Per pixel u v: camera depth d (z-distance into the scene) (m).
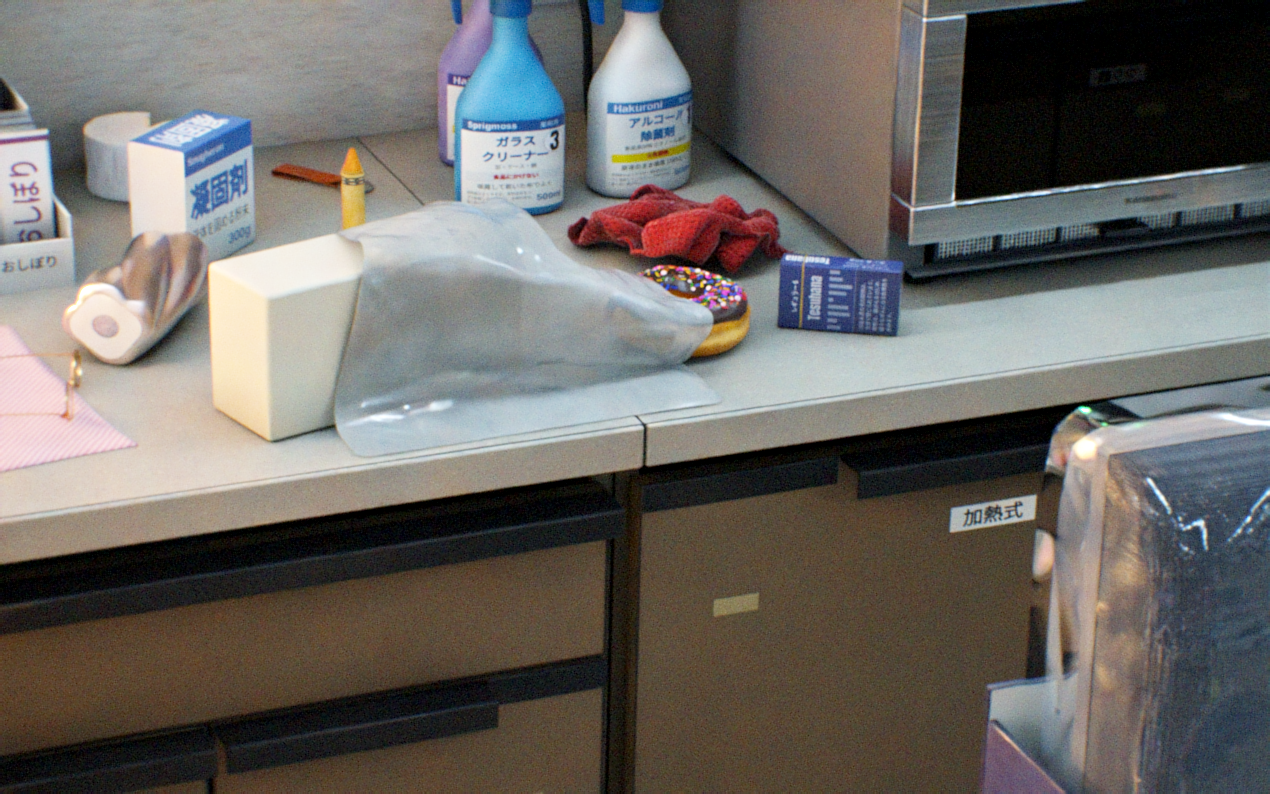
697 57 2.999
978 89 2.654
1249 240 2.857
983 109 2.664
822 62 2.769
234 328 2.455
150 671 2.479
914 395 2.578
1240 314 2.715
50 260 2.698
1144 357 2.642
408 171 2.957
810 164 2.821
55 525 2.360
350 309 2.457
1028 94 2.673
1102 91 2.697
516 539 2.505
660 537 2.593
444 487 2.461
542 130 2.836
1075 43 2.669
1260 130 2.769
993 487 2.688
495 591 2.559
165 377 2.561
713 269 2.774
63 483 2.397
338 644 2.528
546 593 2.576
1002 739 1.416
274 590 2.448
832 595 2.675
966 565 2.711
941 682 2.752
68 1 2.885
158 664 2.479
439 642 2.560
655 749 2.676
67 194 2.891
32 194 2.700
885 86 2.673
